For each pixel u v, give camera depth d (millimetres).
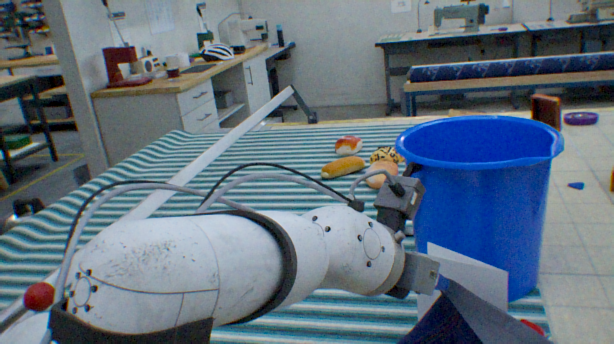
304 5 5781
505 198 804
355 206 492
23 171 5095
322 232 470
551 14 5215
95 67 3554
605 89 4985
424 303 753
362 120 2059
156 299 295
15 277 1177
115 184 447
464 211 824
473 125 1006
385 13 5601
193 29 4910
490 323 677
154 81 3607
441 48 5591
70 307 303
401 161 1571
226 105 4375
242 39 5412
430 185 844
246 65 4461
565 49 5299
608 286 895
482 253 845
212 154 1360
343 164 1507
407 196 557
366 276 483
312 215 489
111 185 442
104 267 296
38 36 6763
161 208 1454
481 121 999
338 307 928
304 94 6160
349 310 916
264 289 367
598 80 3010
